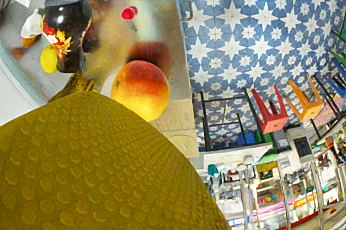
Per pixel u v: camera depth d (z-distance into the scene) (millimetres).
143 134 84
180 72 320
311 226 1678
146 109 247
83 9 144
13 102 193
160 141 98
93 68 300
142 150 64
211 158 1143
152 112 263
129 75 230
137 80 225
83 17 151
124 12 187
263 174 3205
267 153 1968
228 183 2546
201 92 1539
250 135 2262
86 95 65
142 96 231
